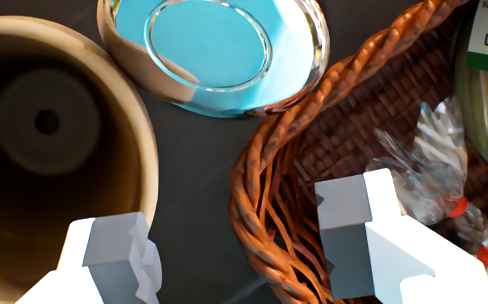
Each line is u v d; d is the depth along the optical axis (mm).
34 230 330
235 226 291
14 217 336
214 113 284
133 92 271
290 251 319
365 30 372
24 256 313
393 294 136
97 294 144
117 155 328
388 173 145
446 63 373
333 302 324
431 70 373
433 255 122
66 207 345
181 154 377
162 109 372
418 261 122
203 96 278
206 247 387
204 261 389
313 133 372
